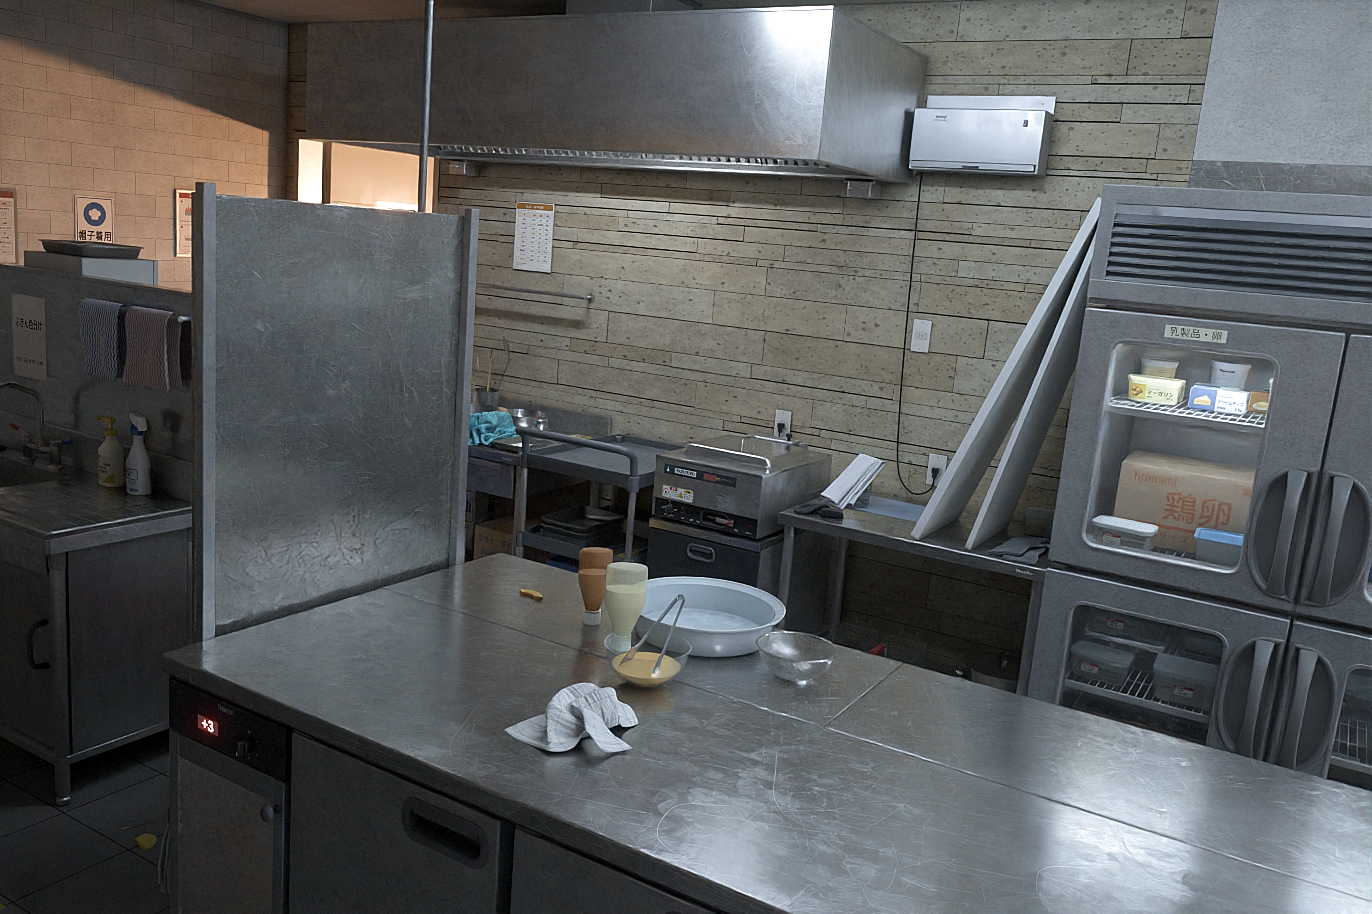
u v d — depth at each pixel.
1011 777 2.024
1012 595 4.129
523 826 1.817
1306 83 3.455
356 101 4.381
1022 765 2.077
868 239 4.253
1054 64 3.828
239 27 5.487
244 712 2.158
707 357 4.679
